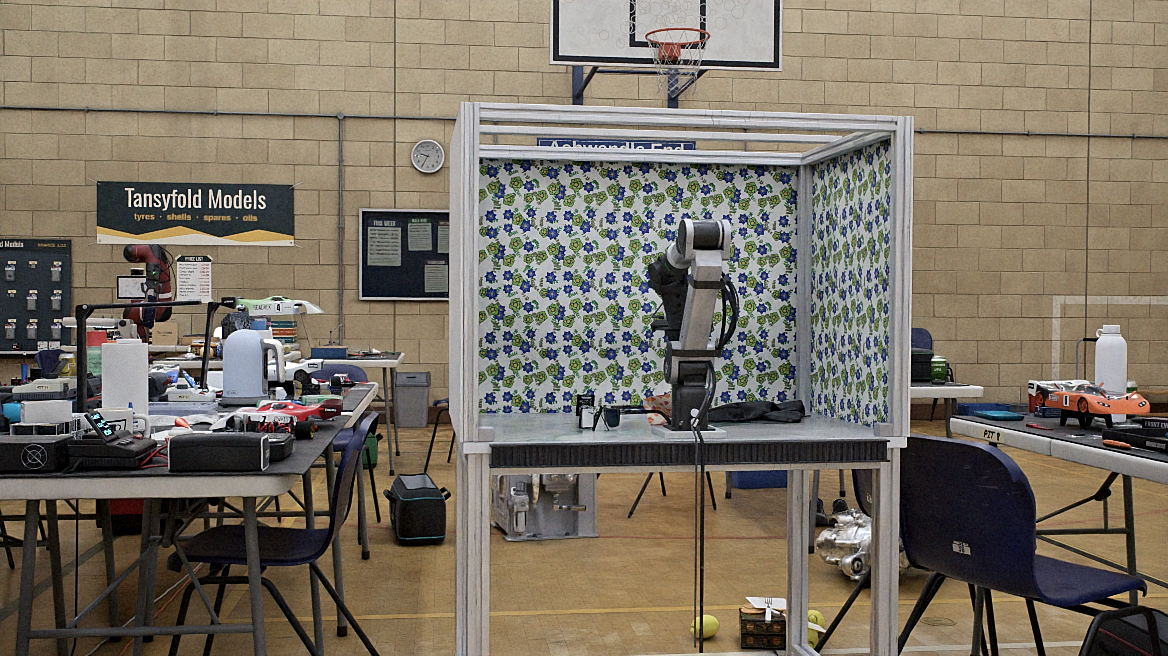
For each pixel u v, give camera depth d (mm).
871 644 2382
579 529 5313
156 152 10138
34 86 9998
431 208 10448
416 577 4511
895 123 2324
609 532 5439
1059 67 11164
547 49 10543
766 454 2260
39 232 10032
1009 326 11164
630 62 8626
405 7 10376
